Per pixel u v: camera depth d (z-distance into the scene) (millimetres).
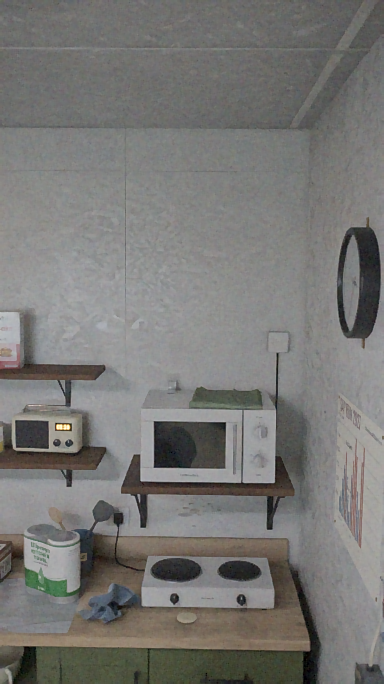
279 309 2589
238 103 2143
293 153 2522
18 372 2410
